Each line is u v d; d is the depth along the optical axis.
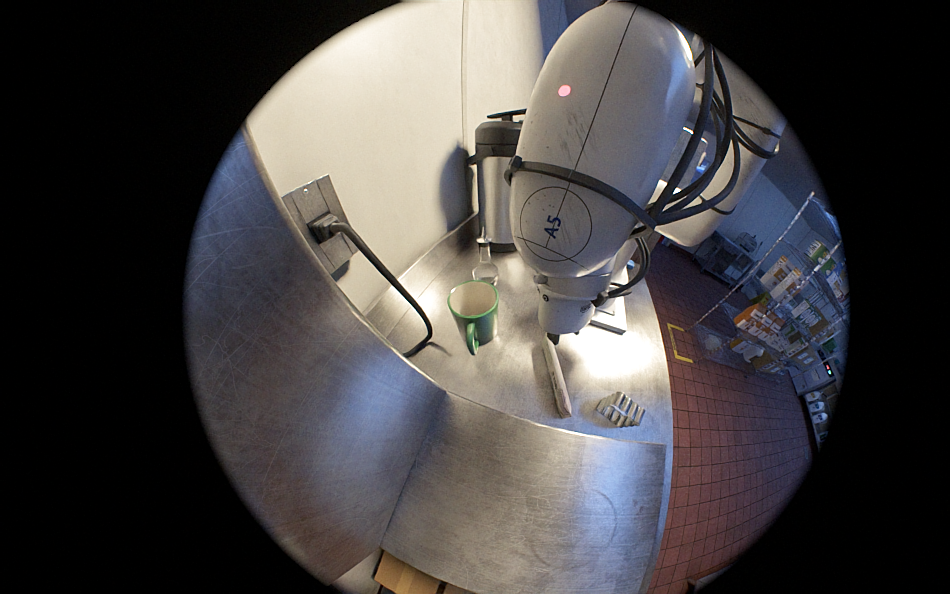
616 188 0.055
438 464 0.170
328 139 0.091
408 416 0.144
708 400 1.012
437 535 0.108
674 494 0.592
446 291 0.396
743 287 2.425
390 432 0.117
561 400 0.232
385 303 0.283
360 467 0.079
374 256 0.148
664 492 0.152
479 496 0.150
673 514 0.497
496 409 0.249
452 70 0.163
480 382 0.274
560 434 0.207
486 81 0.255
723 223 2.020
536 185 0.068
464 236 0.494
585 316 0.173
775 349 0.736
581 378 0.289
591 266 0.088
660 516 0.126
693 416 0.942
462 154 0.354
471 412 0.220
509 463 0.181
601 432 0.230
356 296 0.236
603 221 0.065
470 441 0.195
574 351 0.323
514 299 0.395
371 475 0.089
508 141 0.269
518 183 0.074
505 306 0.380
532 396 0.266
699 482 0.595
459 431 0.201
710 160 1.403
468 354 0.304
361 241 0.132
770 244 1.552
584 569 0.081
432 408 0.195
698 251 2.727
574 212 0.067
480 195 0.395
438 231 0.405
